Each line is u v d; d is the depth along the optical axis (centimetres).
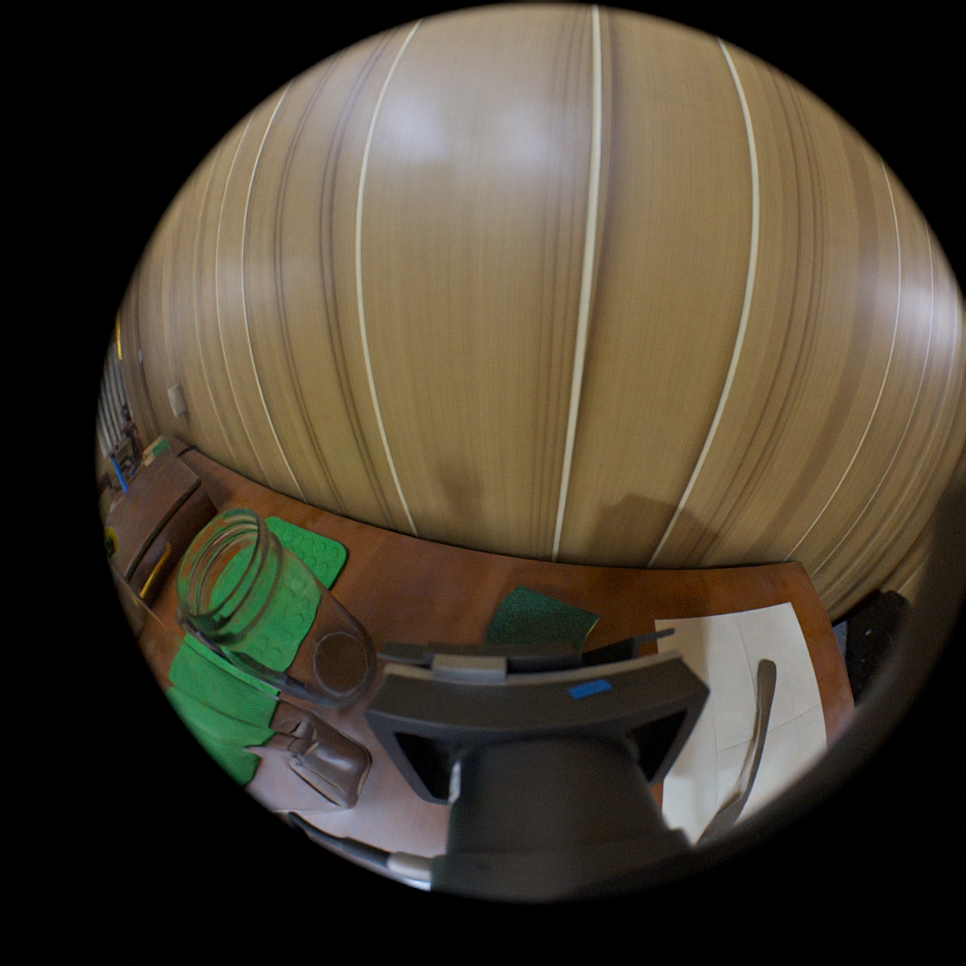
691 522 20.6
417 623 16.5
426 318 14.2
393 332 14.8
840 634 32.5
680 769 7.1
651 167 8.0
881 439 12.5
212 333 14.2
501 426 17.8
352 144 6.4
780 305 10.6
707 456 17.1
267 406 19.4
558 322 13.8
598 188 9.3
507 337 14.5
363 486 23.2
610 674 6.2
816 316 10.1
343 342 15.3
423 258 12.1
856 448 14.0
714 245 9.9
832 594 29.9
